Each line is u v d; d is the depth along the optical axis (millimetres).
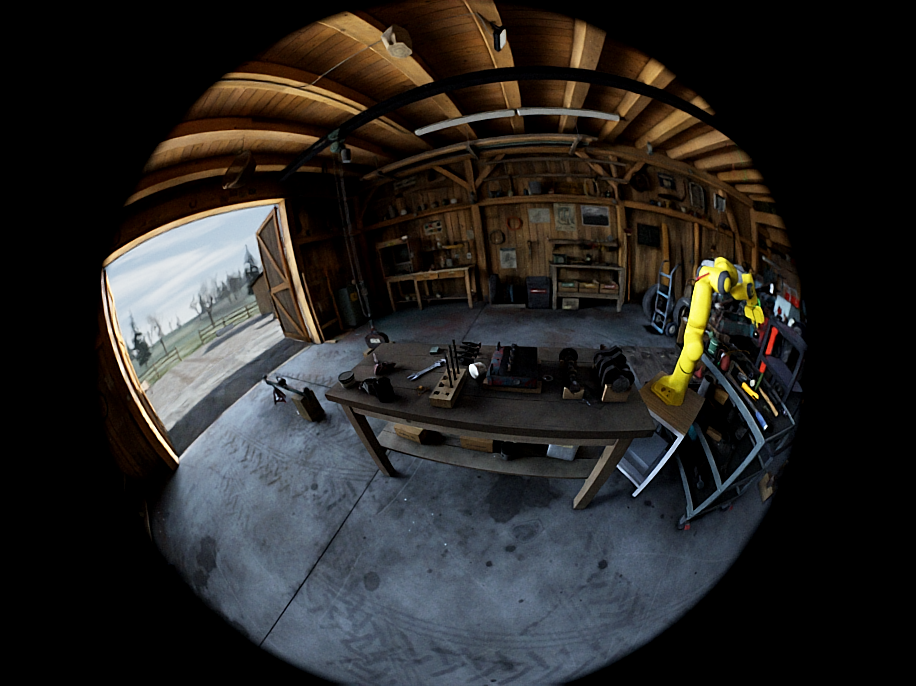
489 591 625
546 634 298
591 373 883
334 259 4389
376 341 3148
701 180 1396
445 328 3751
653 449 888
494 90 1449
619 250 3301
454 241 4495
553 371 953
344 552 847
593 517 860
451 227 4350
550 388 856
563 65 645
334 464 1509
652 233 2830
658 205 2394
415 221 4504
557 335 2949
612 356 759
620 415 633
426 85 1160
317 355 3590
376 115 1516
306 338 4209
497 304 4323
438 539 955
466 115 1954
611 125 1562
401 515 1116
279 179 2198
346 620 411
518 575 681
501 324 3569
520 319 3653
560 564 673
